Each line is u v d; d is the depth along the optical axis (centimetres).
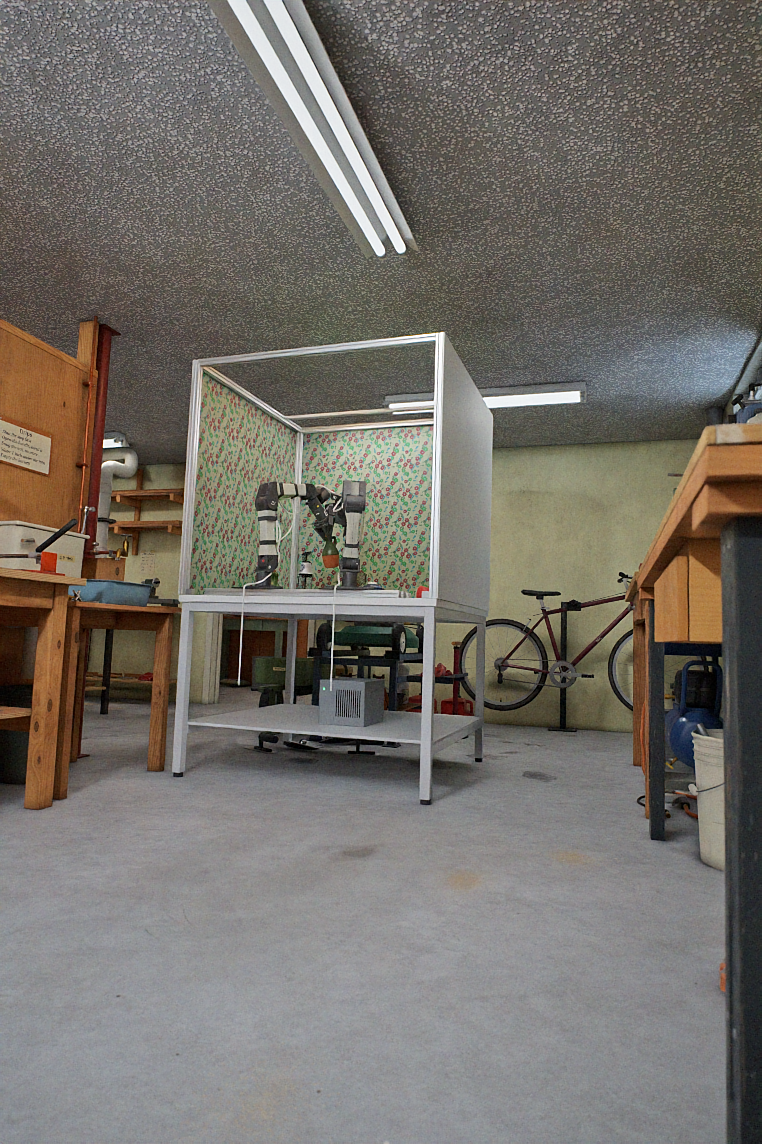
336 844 211.8
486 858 202.9
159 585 636.4
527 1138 88.4
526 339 355.4
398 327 346.7
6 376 297.0
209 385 331.4
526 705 530.5
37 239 277.4
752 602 82.0
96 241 277.7
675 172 225.8
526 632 502.2
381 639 423.4
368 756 369.9
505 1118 92.0
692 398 431.4
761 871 78.8
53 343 379.5
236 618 798.6
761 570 82.1
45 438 317.4
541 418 480.3
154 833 216.6
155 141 219.4
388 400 444.2
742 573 82.6
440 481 276.0
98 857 192.0
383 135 213.7
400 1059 104.4
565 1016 117.9
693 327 335.4
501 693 536.8
